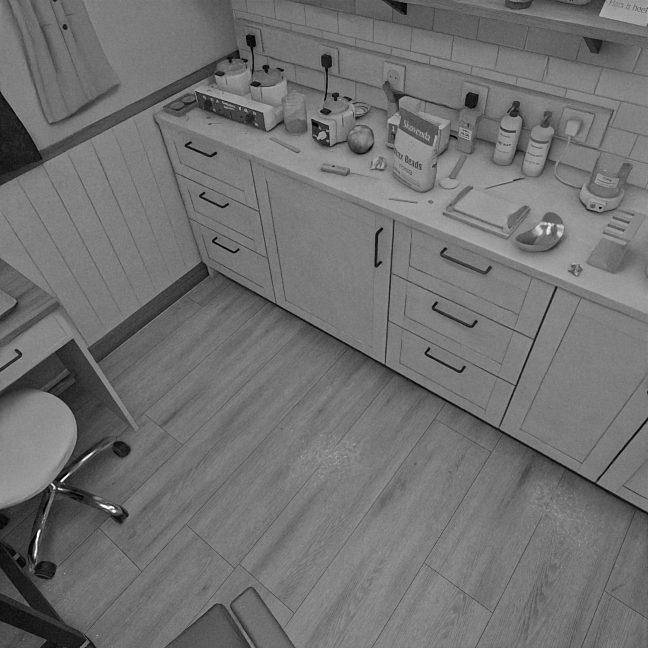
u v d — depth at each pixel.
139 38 1.828
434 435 2.015
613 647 1.527
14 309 1.493
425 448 1.981
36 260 1.885
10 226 1.759
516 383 1.685
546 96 1.497
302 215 1.819
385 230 1.595
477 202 1.475
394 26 1.678
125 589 1.707
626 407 1.436
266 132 1.847
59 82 1.649
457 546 1.738
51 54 1.587
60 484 1.815
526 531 1.758
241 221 2.103
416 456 1.961
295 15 1.892
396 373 2.218
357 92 1.935
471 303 1.560
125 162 2.004
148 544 1.799
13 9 1.458
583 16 1.206
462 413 2.072
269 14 1.963
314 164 1.692
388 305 1.838
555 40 1.412
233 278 2.472
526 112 1.549
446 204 1.513
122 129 1.927
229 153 1.852
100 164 1.923
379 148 1.735
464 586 1.657
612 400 1.457
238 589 1.688
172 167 2.195
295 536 1.789
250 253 2.215
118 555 1.780
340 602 1.646
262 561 1.741
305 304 2.204
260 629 1.001
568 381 1.518
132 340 2.425
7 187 1.691
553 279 1.303
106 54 1.760
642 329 1.247
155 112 2.008
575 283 1.274
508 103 1.566
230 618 1.166
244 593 1.046
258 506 1.867
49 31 1.539
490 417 1.871
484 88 1.574
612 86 1.396
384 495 1.868
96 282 2.141
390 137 1.694
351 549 1.751
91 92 1.741
